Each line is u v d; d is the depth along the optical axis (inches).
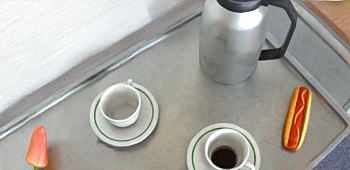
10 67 26.29
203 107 29.25
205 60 29.05
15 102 29.63
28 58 26.96
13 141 28.02
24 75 28.03
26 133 28.41
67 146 27.75
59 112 29.40
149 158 27.10
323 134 27.46
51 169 26.72
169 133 28.15
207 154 25.28
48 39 26.96
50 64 29.22
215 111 29.02
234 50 25.80
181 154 27.19
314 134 27.51
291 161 26.44
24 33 24.82
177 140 27.81
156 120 27.98
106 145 27.75
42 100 32.00
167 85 30.45
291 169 26.09
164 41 32.90
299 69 30.11
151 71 31.24
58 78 31.26
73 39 28.87
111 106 28.57
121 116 28.59
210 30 25.64
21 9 23.04
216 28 24.96
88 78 30.47
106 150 27.53
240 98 29.55
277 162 26.47
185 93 29.99
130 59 31.98
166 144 27.67
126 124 26.93
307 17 28.70
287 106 28.98
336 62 35.21
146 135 27.36
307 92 28.39
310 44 37.75
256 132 27.89
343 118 27.46
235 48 25.62
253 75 30.68
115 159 27.12
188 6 35.79
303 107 27.52
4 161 27.05
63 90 29.80
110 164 26.91
